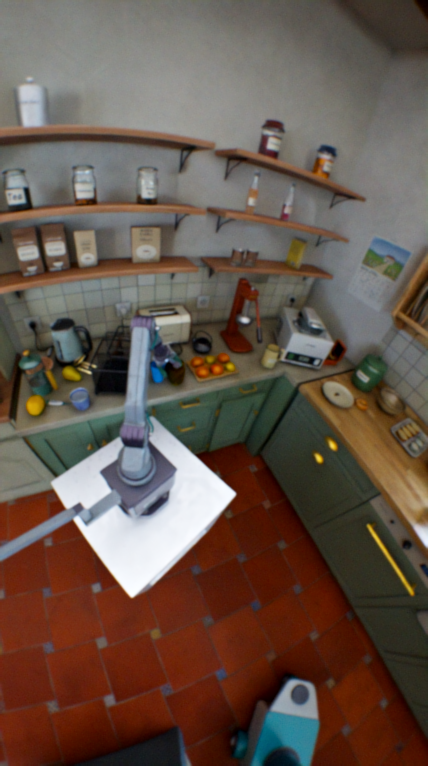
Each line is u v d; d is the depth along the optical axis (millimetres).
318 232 1143
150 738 698
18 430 865
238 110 718
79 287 1080
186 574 1330
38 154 612
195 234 1134
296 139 876
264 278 1498
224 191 1004
